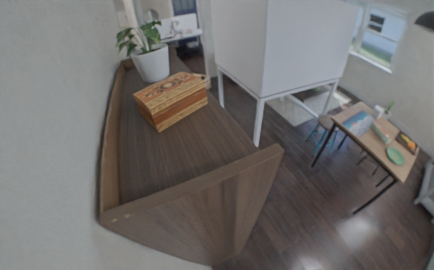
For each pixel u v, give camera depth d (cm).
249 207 35.1
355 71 278.9
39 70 13.5
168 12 472.1
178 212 22.2
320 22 101.9
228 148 31.7
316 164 185.9
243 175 23.0
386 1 149.2
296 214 146.1
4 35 7.0
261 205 38.6
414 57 150.5
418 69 151.3
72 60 23.6
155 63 50.6
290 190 165.8
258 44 105.8
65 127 18.4
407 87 182.5
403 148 98.1
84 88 27.8
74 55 24.7
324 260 109.6
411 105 184.4
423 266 68.3
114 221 17.3
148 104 32.6
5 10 6.3
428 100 149.8
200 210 24.8
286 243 127.4
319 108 266.1
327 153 196.1
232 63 153.2
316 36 110.1
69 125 19.7
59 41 18.8
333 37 117.2
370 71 245.7
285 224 140.5
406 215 114.1
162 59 51.6
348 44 130.7
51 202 11.4
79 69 26.5
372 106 266.9
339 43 125.0
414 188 133.4
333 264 104.9
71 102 21.6
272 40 99.6
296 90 145.7
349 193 152.2
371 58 236.6
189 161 30.0
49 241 8.9
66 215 13.0
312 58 124.6
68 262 9.7
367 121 125.8
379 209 130.2
